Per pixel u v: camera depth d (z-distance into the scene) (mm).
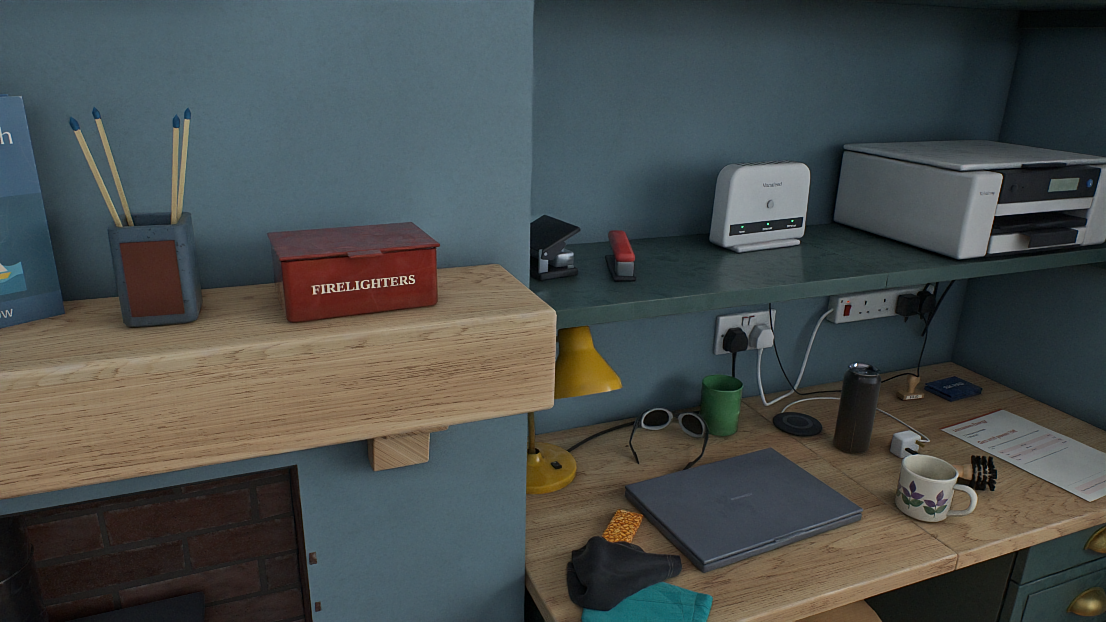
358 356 719
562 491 1324
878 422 1600
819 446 1497
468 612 1109
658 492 1286
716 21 1380
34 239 703
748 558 1164
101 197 762
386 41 818
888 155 1441
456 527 1053
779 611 1062
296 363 698
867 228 1508
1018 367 1762
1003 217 1408
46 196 744
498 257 949
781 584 1110
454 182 897
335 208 854
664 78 1376
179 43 746
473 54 858
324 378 713
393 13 812
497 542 1089
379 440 909
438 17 831
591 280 1175
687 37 1368
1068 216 1433
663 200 1457
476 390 779
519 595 1136
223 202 807
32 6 693
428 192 888
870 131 1597
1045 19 1600
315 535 974
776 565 1150
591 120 1348
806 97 1508
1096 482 1396
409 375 745
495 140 900
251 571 1353
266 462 917
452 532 1053
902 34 1549
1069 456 1484
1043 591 1362
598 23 1296
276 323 729
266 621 1395
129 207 775
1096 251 1453
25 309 710
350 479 968
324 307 735
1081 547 1370
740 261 1301
